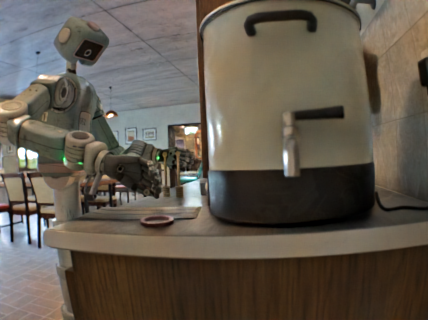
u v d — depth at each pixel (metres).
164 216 0.487
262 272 0.394
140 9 3.598
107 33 4.229
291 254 0.371
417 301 0.355
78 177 0.945
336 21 0.401
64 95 0.803
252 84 0.412
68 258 0.898
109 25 3.956
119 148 1.084
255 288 0.396
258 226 0.425
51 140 0.548
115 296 0.432
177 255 0.395
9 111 0.563
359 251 0.356
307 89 0.391
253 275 0.396
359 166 0.409
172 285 0.416
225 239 0.384
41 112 0.709
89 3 3.218
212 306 0.406
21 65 4.909
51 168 0.861
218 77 0.454
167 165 0.881
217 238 0.386
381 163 0.721
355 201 0.404
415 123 0.501
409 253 0.358
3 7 2.758
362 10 0.754
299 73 0.392
